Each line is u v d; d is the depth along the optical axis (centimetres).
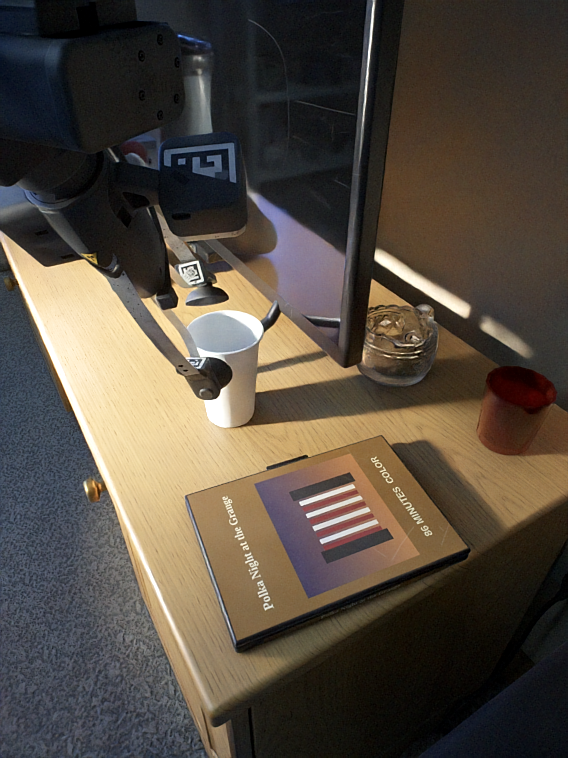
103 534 109.5
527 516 45.5
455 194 66.7
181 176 30.1
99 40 19.8
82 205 28.4
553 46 50.9
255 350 48.6
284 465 47.8
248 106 49.9
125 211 30.9
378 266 84.6
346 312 46.9
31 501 115.7
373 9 33.2
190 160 30.5
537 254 59.5
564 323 59.3
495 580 55.1
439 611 51.1
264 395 57.2
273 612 37.4
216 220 30.3
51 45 18.9
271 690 36.1
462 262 69.3
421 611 48.3
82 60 19.3
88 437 52.5
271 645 37.0
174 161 30.5
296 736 49.5
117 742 81.3
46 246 31.6
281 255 53.7
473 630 61.9
